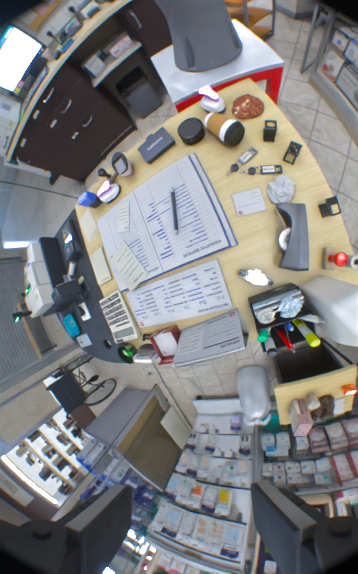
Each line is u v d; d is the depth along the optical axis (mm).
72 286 538
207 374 1370
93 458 837
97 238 528
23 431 1601
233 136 259
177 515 426
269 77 201
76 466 2198
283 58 411
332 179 653
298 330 293
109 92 747
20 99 424
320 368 855
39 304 535
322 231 271
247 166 300
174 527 352
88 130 838
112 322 561
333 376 534
